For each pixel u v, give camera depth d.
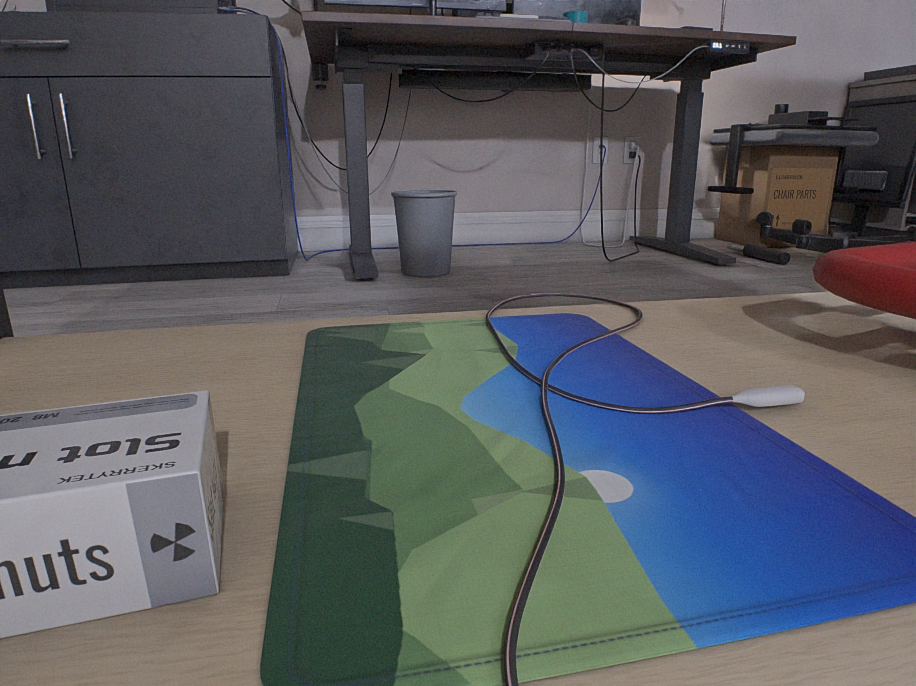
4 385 0.365
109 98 1.619
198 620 0.176
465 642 0.166
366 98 2.345
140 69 1.615
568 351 0.413
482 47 1.931
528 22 1.657
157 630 0.172
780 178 2.417
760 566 0.196
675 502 0.235
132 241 1.738
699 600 0.181
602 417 0.314
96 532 0.168
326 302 1.548
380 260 2.202
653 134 2.628
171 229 1.751
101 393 0.352
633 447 0.280
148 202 1.717
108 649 0.165
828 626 0.172
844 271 0.407
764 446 0.280
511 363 0.398
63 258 1.712
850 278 0.400
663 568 0.196
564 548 0.207
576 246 2.540
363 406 0.329
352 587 0.188
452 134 2.453
